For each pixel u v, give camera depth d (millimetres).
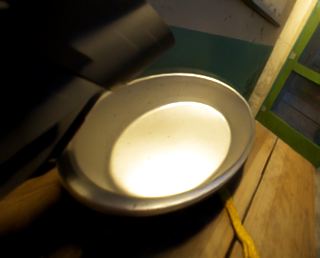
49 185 177
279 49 1387
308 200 305
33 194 166
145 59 82
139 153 247
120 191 195
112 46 64
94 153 193
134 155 242
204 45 535
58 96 51
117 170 215
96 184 137
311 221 269
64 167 139
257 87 1573
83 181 135
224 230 207
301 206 287
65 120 106
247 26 739
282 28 1315
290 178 335
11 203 155
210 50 581
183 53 469
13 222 146
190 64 523
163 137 291
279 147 415
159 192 213
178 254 172
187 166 261
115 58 66
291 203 284
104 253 152
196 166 268
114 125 248
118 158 229
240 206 243
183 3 380
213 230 203
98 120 213
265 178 308
